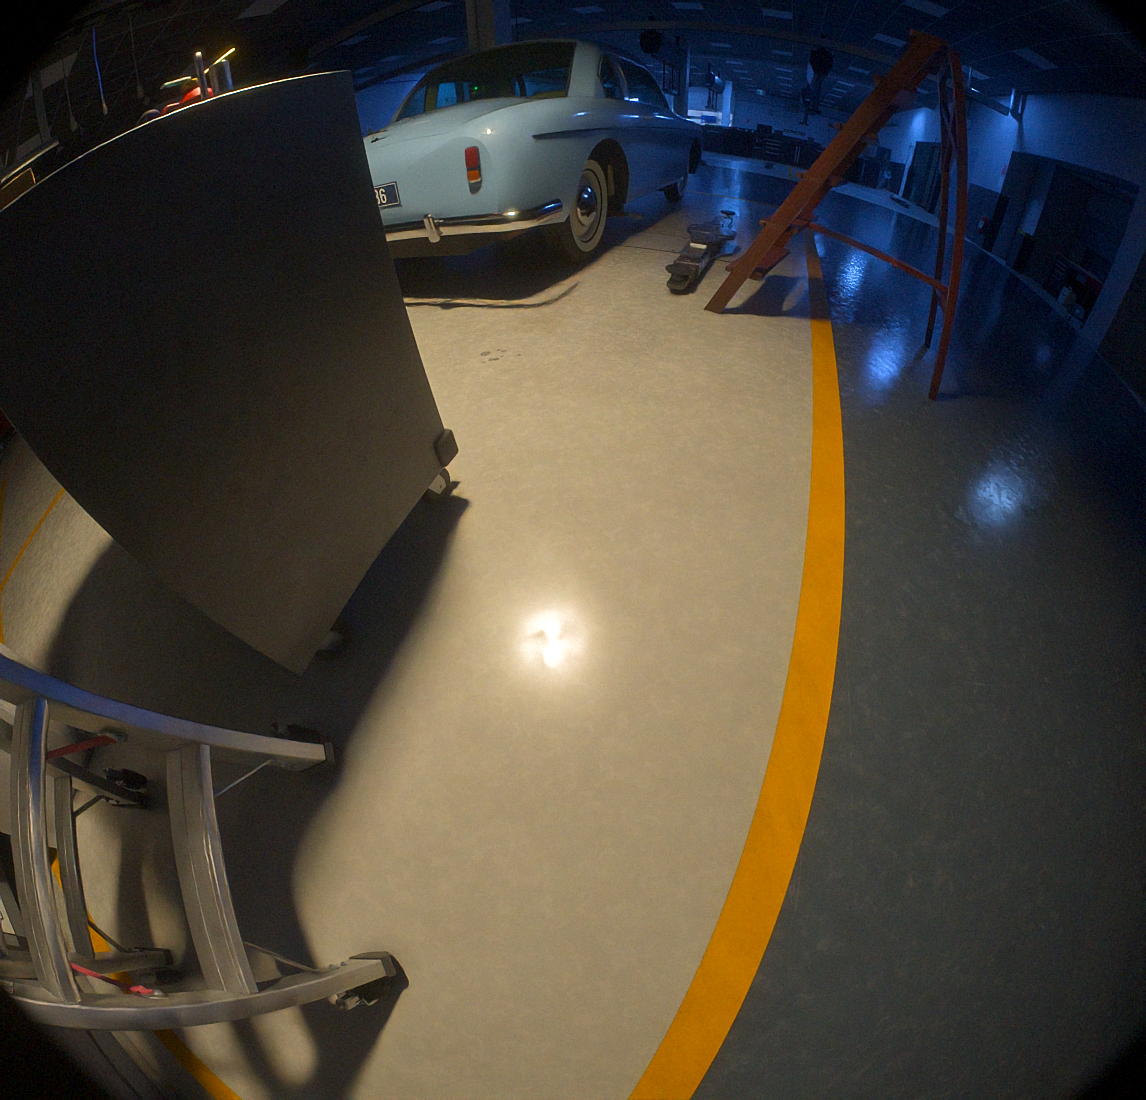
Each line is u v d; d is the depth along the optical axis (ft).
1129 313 6.121
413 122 3.748
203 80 0.540
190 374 1.062
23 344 0.370
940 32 5.755
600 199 6.319
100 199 0.402
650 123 5.972
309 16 6.568
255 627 1.675
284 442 1.624
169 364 0.960
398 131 3.692
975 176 15.689
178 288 0.869
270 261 1.191
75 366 0.595
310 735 2.066
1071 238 10.919
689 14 14.115
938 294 4.134
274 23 5.662
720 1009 1.297
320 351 1.647
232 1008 0.535
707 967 1.469
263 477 1.561
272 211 1.075
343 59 14.800
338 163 1.220
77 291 0.495
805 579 2.859
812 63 14.928
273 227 1.121
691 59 28.665
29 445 0.497
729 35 17.675
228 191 0.848
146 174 0.507
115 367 0.750
